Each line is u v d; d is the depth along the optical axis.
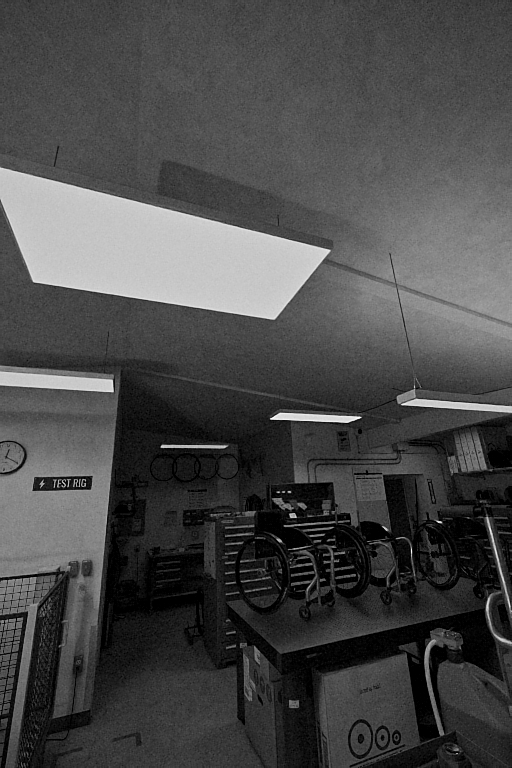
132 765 2.347
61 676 2.845
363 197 1.677
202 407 5.222
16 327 2.757
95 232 1.279
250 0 1.063
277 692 2.241
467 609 2.597
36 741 2.071
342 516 4.559
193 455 7.093
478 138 1.390
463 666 2.101
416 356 3.192
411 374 3.575
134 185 1.700
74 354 3.388
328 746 1.988
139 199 1.155
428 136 1.396
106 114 1.374
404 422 5.007
